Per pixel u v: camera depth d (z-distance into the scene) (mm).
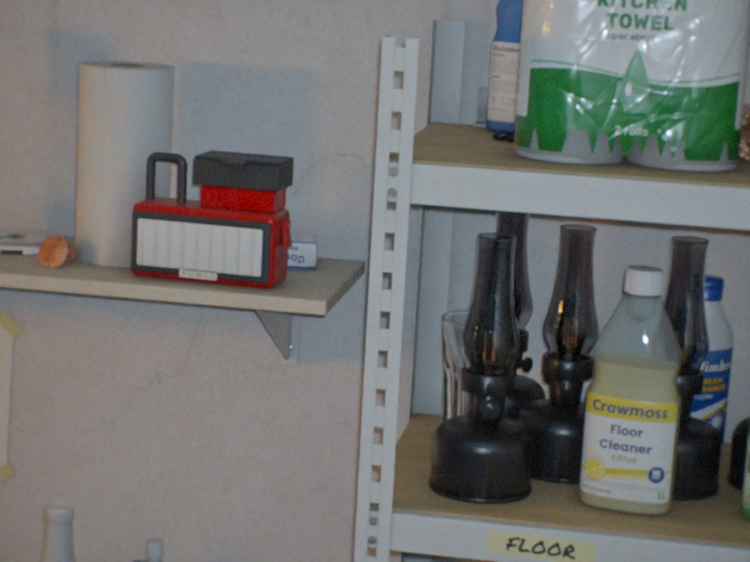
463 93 2145
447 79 2130
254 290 1988
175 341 2262
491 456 1854
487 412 1859
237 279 1990
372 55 2155
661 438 1833
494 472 1858
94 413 2298
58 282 1997
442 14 2132
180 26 2186
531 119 1806
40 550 2346
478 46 2132
